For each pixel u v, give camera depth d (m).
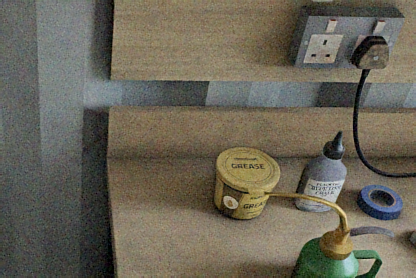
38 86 0.950
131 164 1.015
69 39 0.897
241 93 0.987
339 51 0.890
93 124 1.021
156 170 1.007
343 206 0.966
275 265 0.862
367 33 0.872
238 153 0.924
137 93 1.016
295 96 1.043
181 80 0.945
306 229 0.921
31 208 1.151
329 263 0.764
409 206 0.975
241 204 0.896
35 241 1.212
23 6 0.867
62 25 0.881
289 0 0.864
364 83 0.997
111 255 1.164
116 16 0.862
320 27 0.860
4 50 0.934
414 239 0.906
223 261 0.862
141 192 0.963
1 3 0.881
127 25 0.873
